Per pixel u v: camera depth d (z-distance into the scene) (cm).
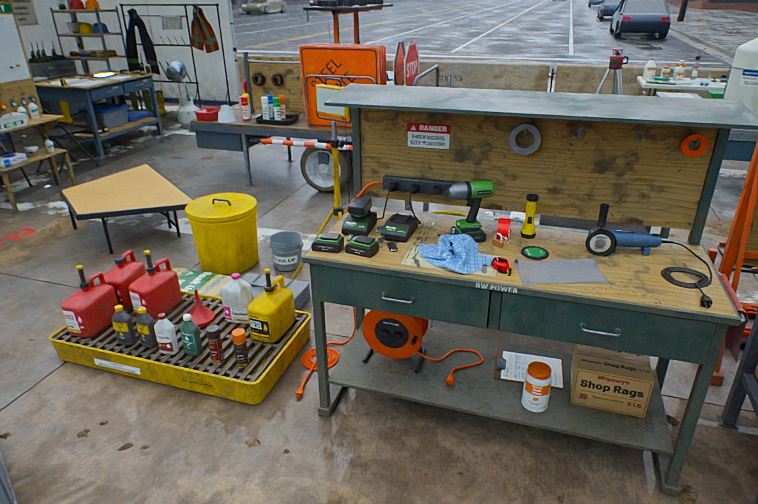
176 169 619.5
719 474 226.9
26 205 519.4
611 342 196.0
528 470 229.7
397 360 265.2
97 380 285.3
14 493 221.5
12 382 284.5
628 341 193.8
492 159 240.8
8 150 700.3
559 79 815.4
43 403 269.8
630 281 200.7
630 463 232.6
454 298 208.6
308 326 312.4
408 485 223.3
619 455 236.6
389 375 254.9
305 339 311.9
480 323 209.7
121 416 261.0
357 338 282.1
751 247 275.4
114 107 700.9
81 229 465.8
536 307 199.4
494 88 847.3
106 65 931.8
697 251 222.7
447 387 246.9
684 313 182.5
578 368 228.1
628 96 215.4
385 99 225.0
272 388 278.3
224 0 817.9
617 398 228.3
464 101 218.1
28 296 364.5
